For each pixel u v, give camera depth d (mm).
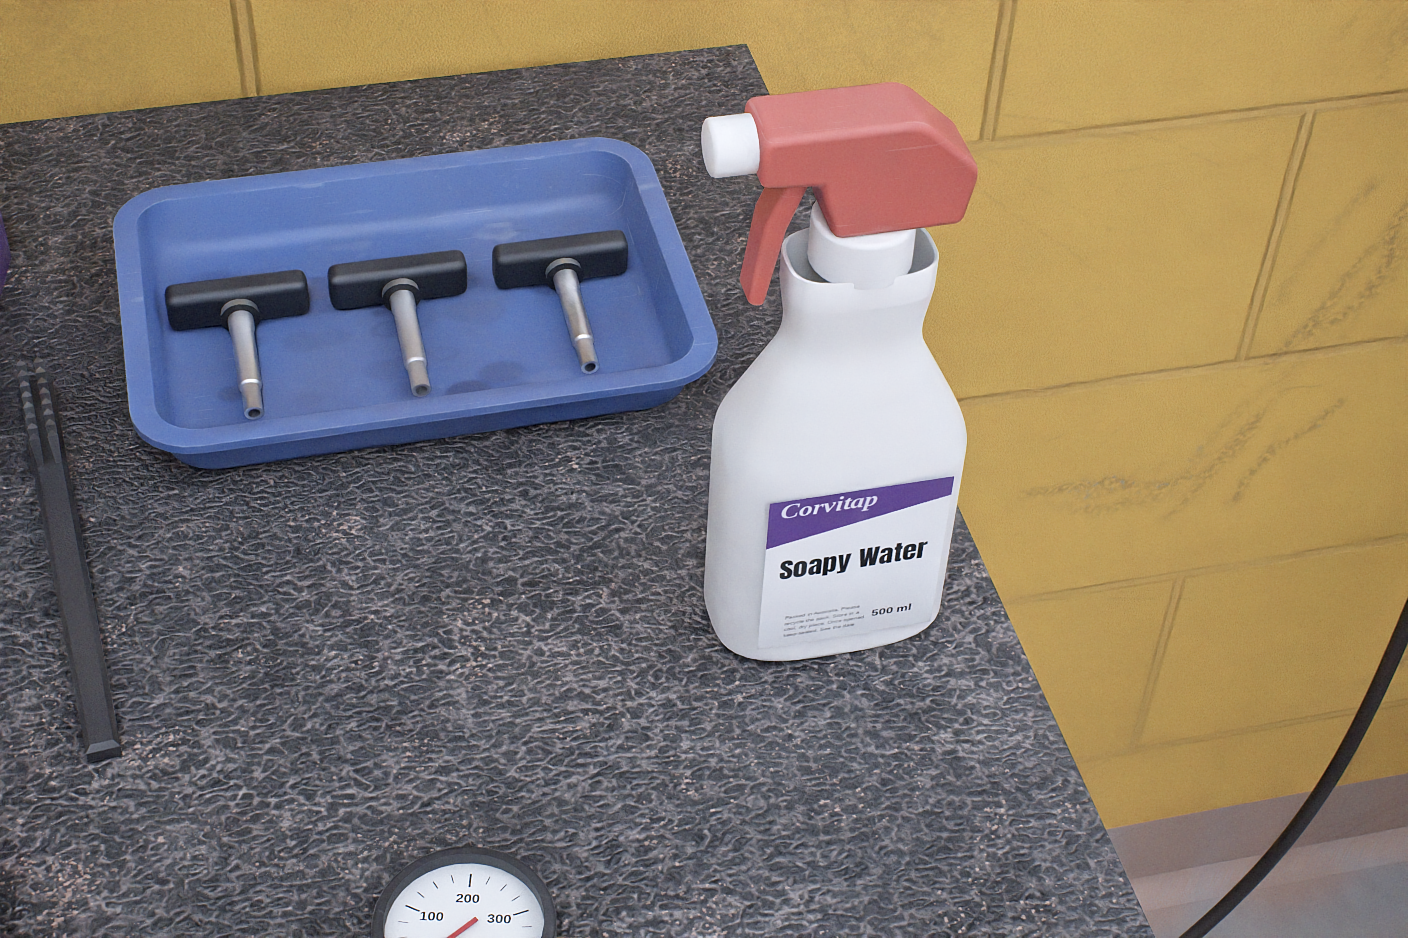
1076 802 790
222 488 886
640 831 774
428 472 897
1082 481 1464
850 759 800
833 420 754
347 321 957
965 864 769
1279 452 1493
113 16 1054
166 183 1027
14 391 922
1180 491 1496
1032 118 1236
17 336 947
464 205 1008
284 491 886
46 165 1034
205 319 943
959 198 708
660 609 849
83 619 822
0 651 821
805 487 765
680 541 875
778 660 829
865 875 764
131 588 846
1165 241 1328
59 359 938
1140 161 1278
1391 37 1259
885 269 716
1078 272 1329
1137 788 1739
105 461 895
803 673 828
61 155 1039
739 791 788
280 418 873
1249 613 1613
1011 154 1251
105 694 797
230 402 918
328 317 958
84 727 787
